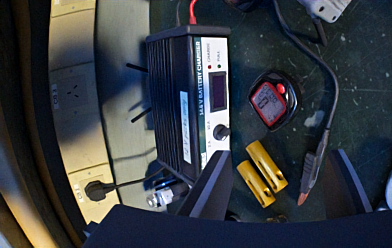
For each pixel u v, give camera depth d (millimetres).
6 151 124
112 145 478
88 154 353
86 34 299
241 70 269
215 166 94
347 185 63
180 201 506
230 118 293
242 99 280
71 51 291
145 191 560
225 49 261
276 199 266
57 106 292
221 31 250
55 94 286
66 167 329
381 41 119
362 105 154
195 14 313
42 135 364
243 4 199
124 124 485
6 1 219
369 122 150
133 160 519
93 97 330
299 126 220
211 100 262
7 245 119
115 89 452
